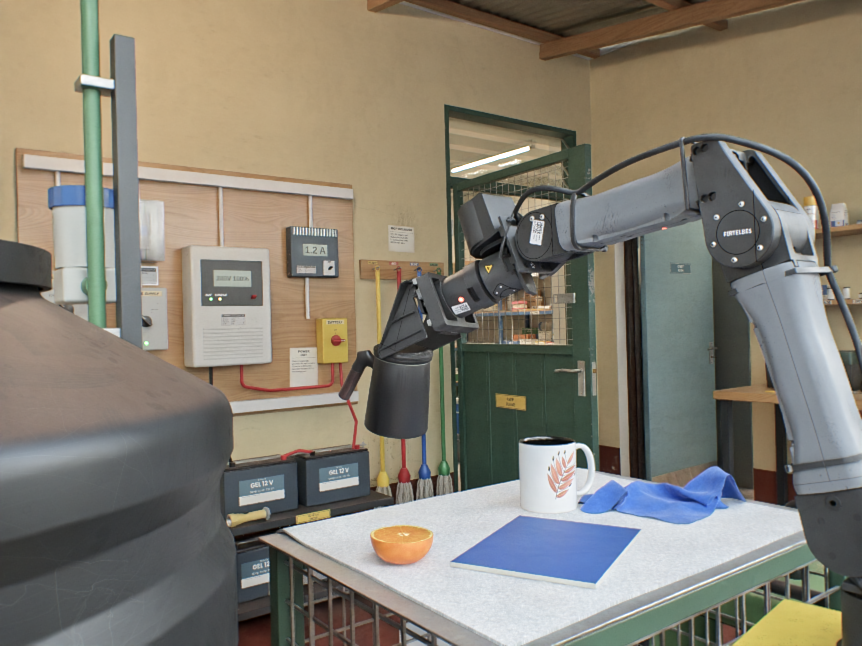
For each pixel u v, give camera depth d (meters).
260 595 3.009
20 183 2.778
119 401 0.525
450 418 4.054
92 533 0.467
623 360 4.712
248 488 2.985
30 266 0.635
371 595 0.733
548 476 1.010
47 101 2.857
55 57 2.877
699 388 5.132
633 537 0.871
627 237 0.769
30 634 0.437
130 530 0.504
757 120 3.898
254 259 3.209
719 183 0.639
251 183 3.302
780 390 0.620
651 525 0.943
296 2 3.522
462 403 4.041
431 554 0.848
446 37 4.084
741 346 5.253
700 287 5.165
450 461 4.048
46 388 0.492
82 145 2.931
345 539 0.916
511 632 0.629
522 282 0.864
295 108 3.509
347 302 3.642
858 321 3.511
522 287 0.882
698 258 5.155
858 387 3.326
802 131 3.708
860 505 0.571
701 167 0.651
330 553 0.861
